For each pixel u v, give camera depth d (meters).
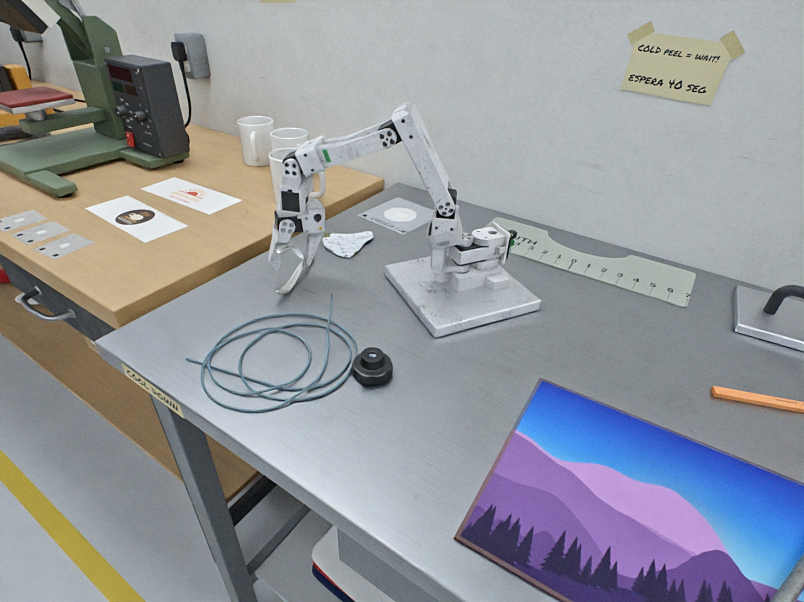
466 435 0.510
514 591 0.385
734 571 0.399
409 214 0.950
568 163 0.859
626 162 0.804
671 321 0.688
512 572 0.395
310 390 0.556
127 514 1.335
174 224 0.882
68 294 0.742
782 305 0.706
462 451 0.493
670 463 0.485
